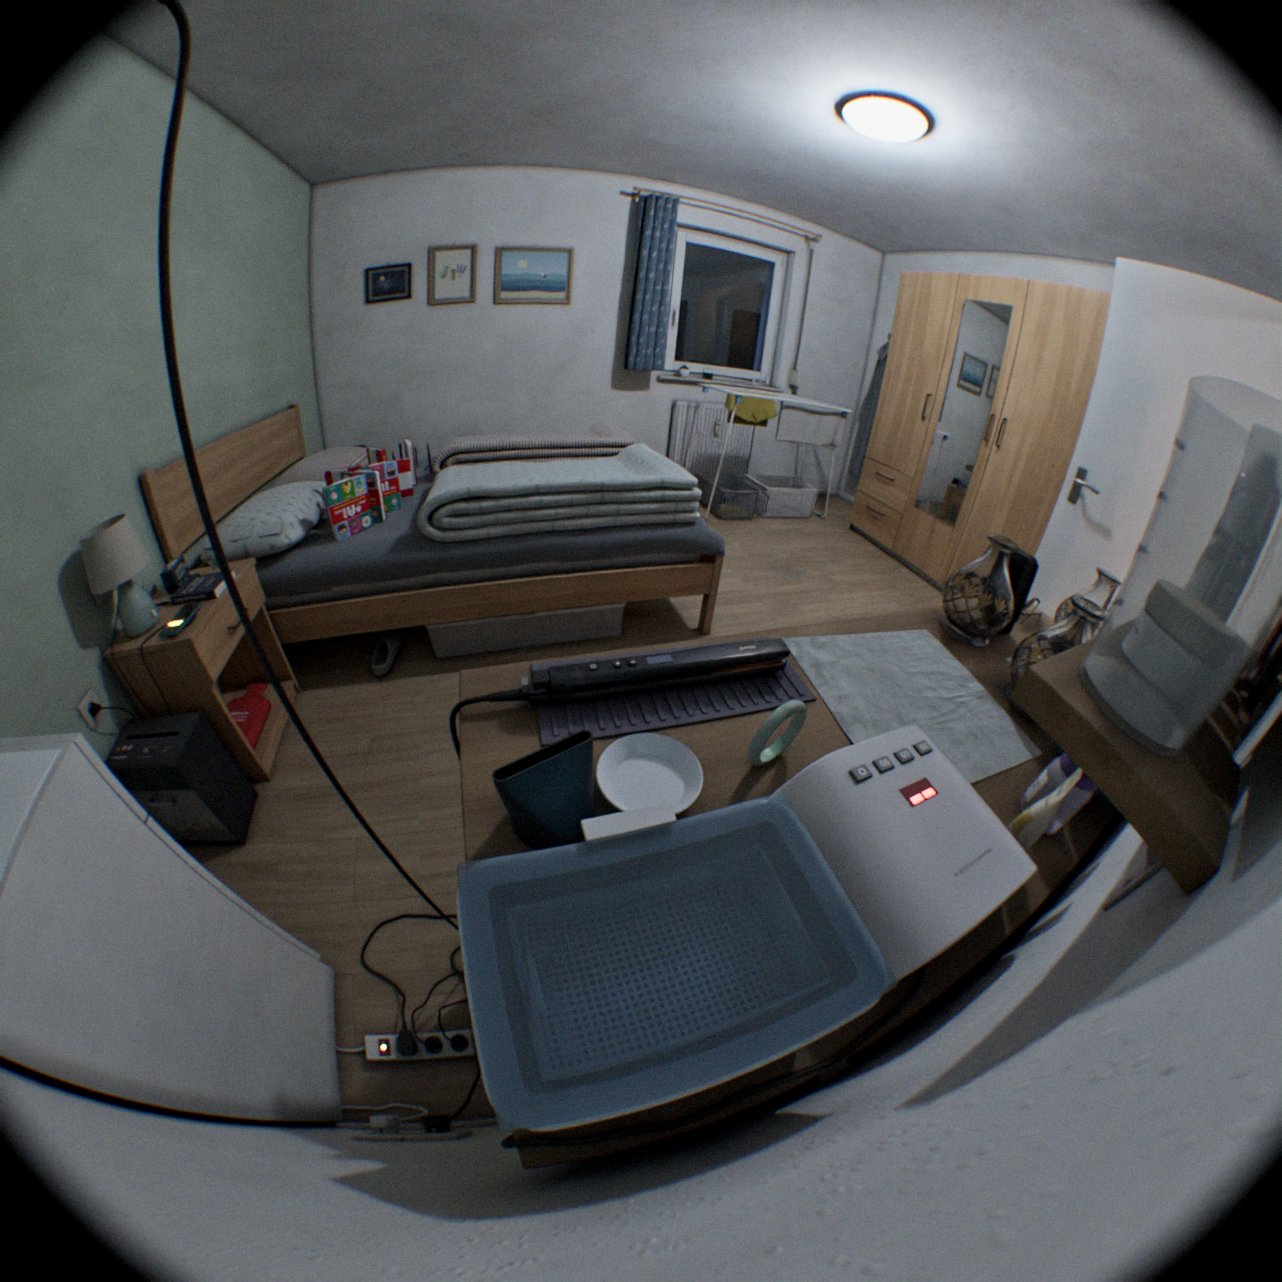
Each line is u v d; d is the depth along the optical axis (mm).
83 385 452
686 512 1619
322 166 1194
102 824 243
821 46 571
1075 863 290
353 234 1698
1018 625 683
